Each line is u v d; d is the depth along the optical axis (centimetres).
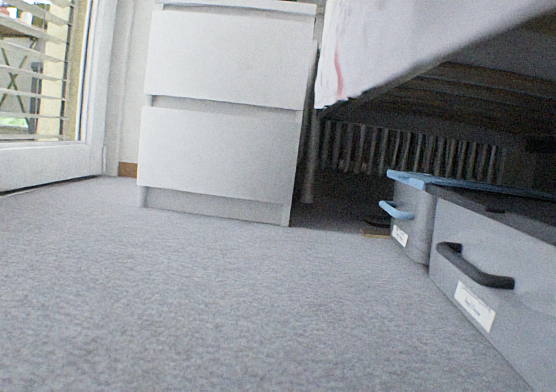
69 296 42.4
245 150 89.1
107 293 45.0
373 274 65.2
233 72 86.2
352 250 79.2
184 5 86.7
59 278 46.7
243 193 90.8
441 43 11.5
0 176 82.4
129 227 75.2
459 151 141.9
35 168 96.0
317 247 78.4
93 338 34.8
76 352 32.0
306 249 76.0
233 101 87.3
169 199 95.3
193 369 32.7
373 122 128.0
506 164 146.2
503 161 138.0
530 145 123.0
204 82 86.9
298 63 85.1
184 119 88.6
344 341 41.1
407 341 42.3
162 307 43.8
